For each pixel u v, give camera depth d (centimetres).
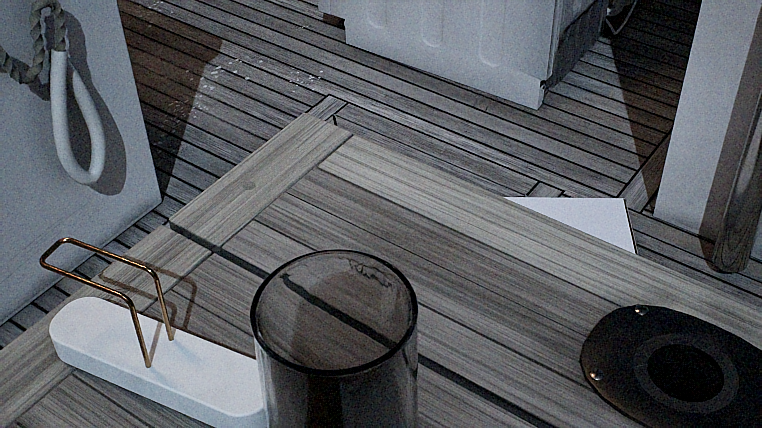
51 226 171.4
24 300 173.0
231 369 56.1
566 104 216.3
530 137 207.7
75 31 158.9
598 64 227.7
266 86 223.8
